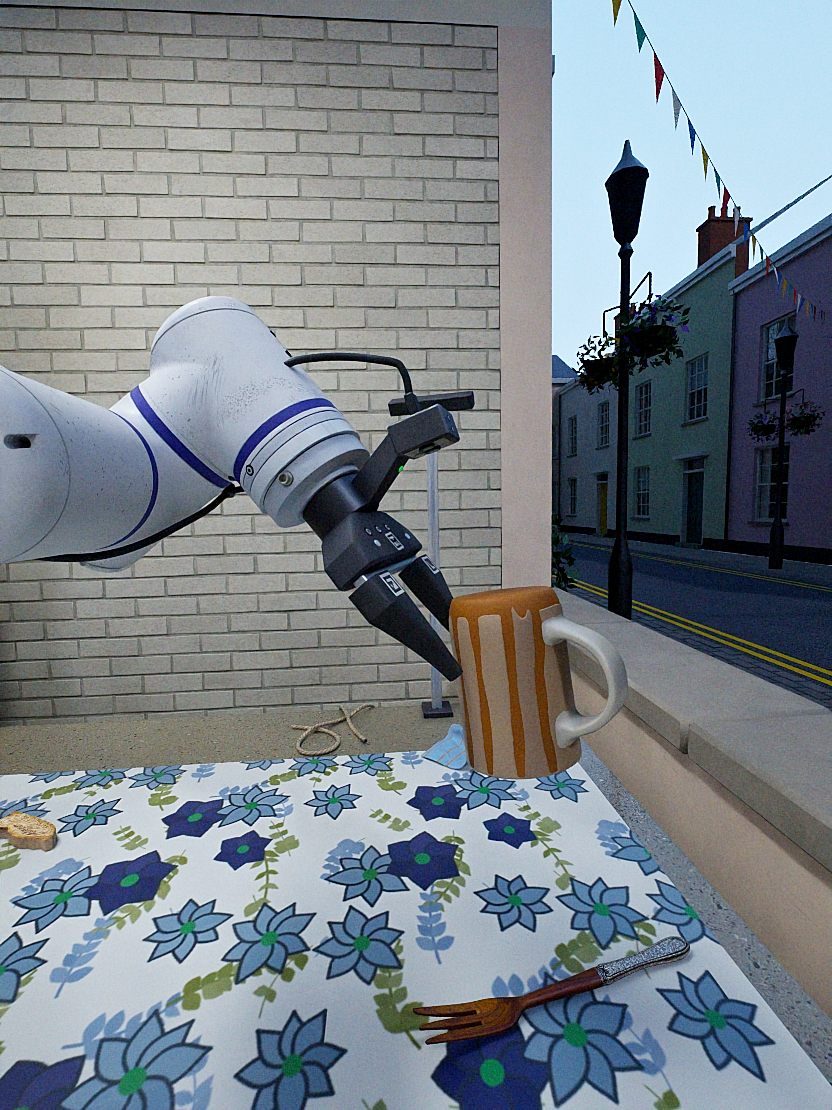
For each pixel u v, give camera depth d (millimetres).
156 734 943
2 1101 351
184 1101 349
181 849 616
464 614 338
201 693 1870
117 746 898
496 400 1846
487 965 450
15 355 1704
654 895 526
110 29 1626
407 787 743
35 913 520
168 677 1855
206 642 1854
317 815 680
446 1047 382
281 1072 367
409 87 1715
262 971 449
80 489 245
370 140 1724
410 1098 349
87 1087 359
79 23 1617
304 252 1744
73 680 1828
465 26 1713
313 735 925
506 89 1739
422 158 1746
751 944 465
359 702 1925
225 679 1871
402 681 1930
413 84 1714
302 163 1714
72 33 1618
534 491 1890
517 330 1825
